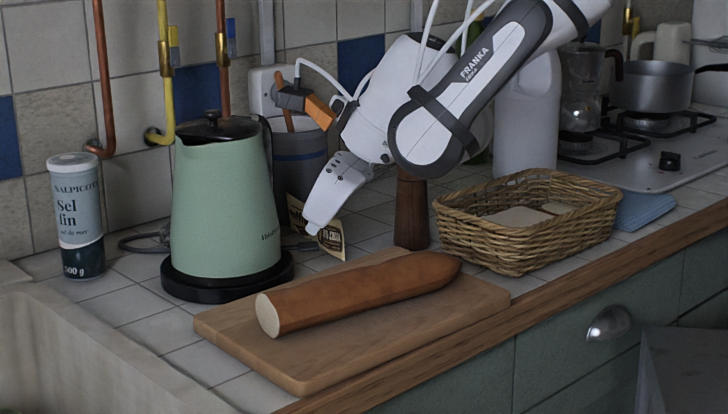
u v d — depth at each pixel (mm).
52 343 1185
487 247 1269
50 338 1186
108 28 1360
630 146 1837
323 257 1345
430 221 1479
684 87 1907
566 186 1443
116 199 1436
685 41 2106
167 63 1358
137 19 1389
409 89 1135
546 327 1286
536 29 1072
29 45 1286
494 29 1087
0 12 1249
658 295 1493
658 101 1902
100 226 1273
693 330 1421
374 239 1409
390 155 1268
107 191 1422
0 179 1302
